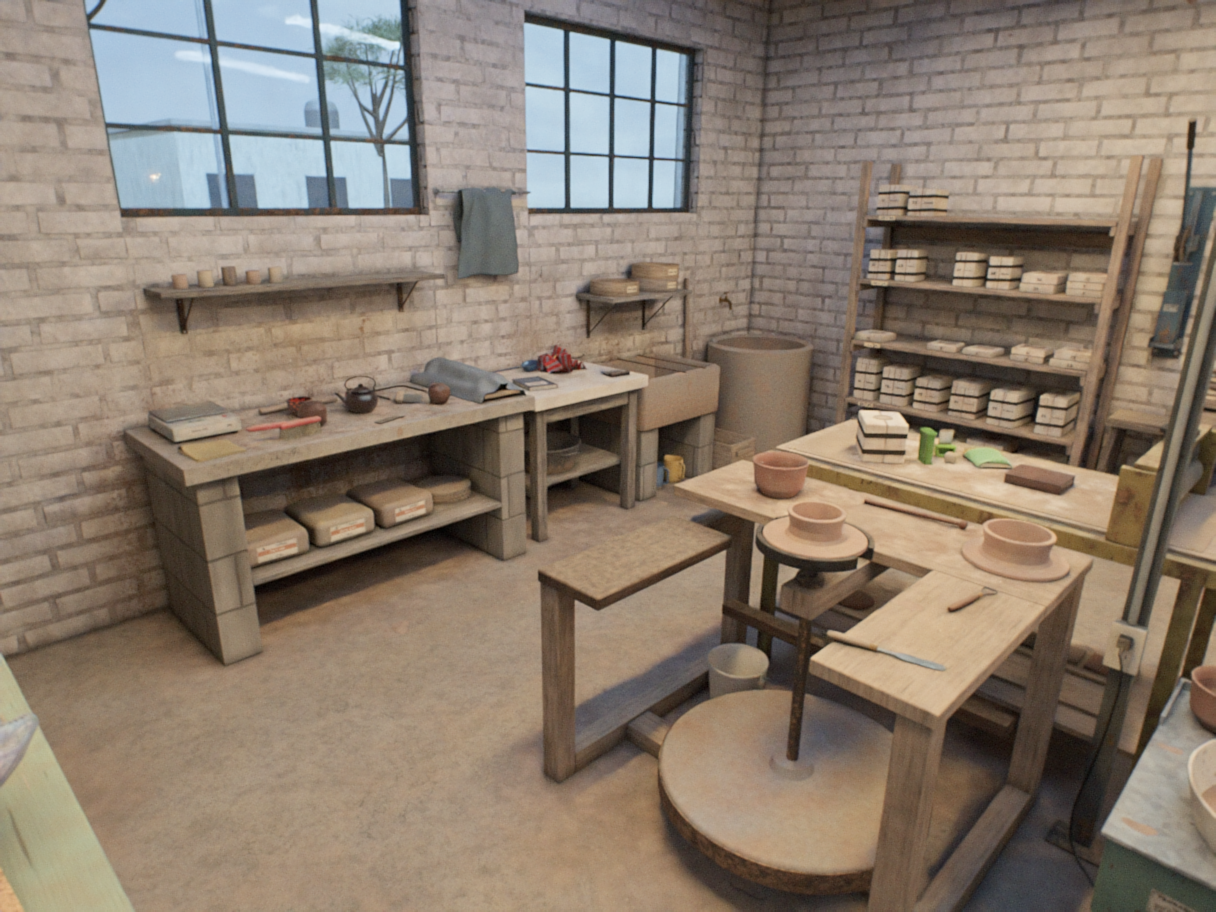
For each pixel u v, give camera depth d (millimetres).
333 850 2102
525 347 4355
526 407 3600
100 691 2758
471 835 2157
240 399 3333
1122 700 1988
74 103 2706
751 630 3198
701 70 4859
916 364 4980
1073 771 2427
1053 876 2048
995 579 1918
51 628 3025
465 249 3859
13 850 435
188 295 2912
